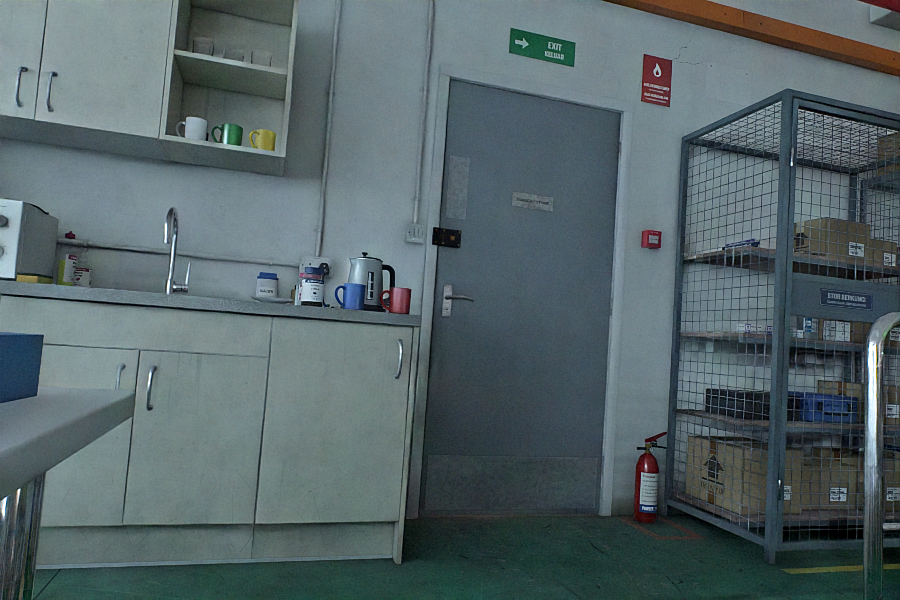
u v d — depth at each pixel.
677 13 3.242
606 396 3.095
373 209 2.788
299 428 2.117
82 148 2.451
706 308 3.288
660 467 3.169
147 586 1.864
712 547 2.661
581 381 3.060
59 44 2.160
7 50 2.113
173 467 1.998
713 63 3.362
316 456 2.130
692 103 3.313
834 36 3.523
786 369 2.555
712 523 2.817
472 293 2.912
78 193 2.447
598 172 3.133
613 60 3.181
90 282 2.377
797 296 2.586
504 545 2.488
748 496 2.792
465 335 2.894
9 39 2.116
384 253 2.795
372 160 2.795
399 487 2.209
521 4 3.041
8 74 2.111
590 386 3.073
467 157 2.931
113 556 1.996
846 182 3.605
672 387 3.174
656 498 2.997
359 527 2.227
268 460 2.084
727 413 2.922
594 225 3.114
